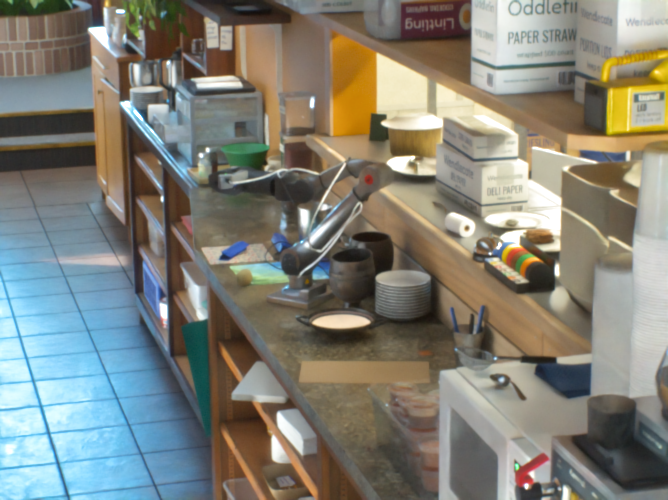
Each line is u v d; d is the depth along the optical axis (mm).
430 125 5026
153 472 6068
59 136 11083
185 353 6853
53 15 12394
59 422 6551
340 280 4430
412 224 4398
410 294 4422
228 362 4990
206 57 6727
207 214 5557
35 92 11751
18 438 6393
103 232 9340
